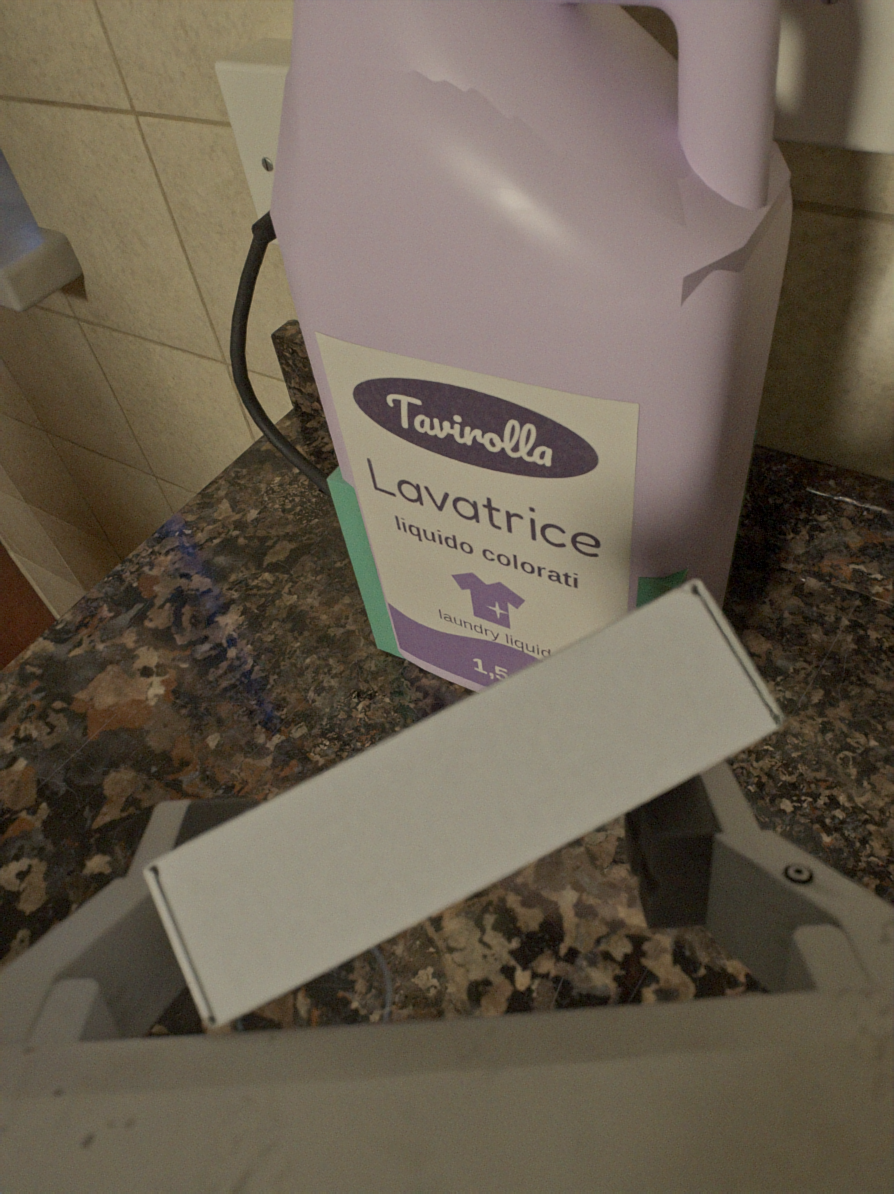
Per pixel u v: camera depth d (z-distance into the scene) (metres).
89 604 0.410
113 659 0.385
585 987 0.270
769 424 0.347
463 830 0.085
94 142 0.455
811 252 0.290
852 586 0.357
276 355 0.469
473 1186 0.067
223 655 0.379
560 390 0.210
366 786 0.086
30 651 0.394
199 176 0.429
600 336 0.194
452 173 0.187
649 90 0.188
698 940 0.275
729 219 0.186
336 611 0.388
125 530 0.838
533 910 0.288
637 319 0.188
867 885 0.280
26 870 0.320
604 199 0.179
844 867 0.285
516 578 0.274
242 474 0.462
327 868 0.085
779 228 0.206
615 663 0.088
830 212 0.278
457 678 0.344
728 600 0.365
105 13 0.387
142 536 0.824
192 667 0.376
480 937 0.284
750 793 0.306
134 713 0.363
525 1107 0.072
